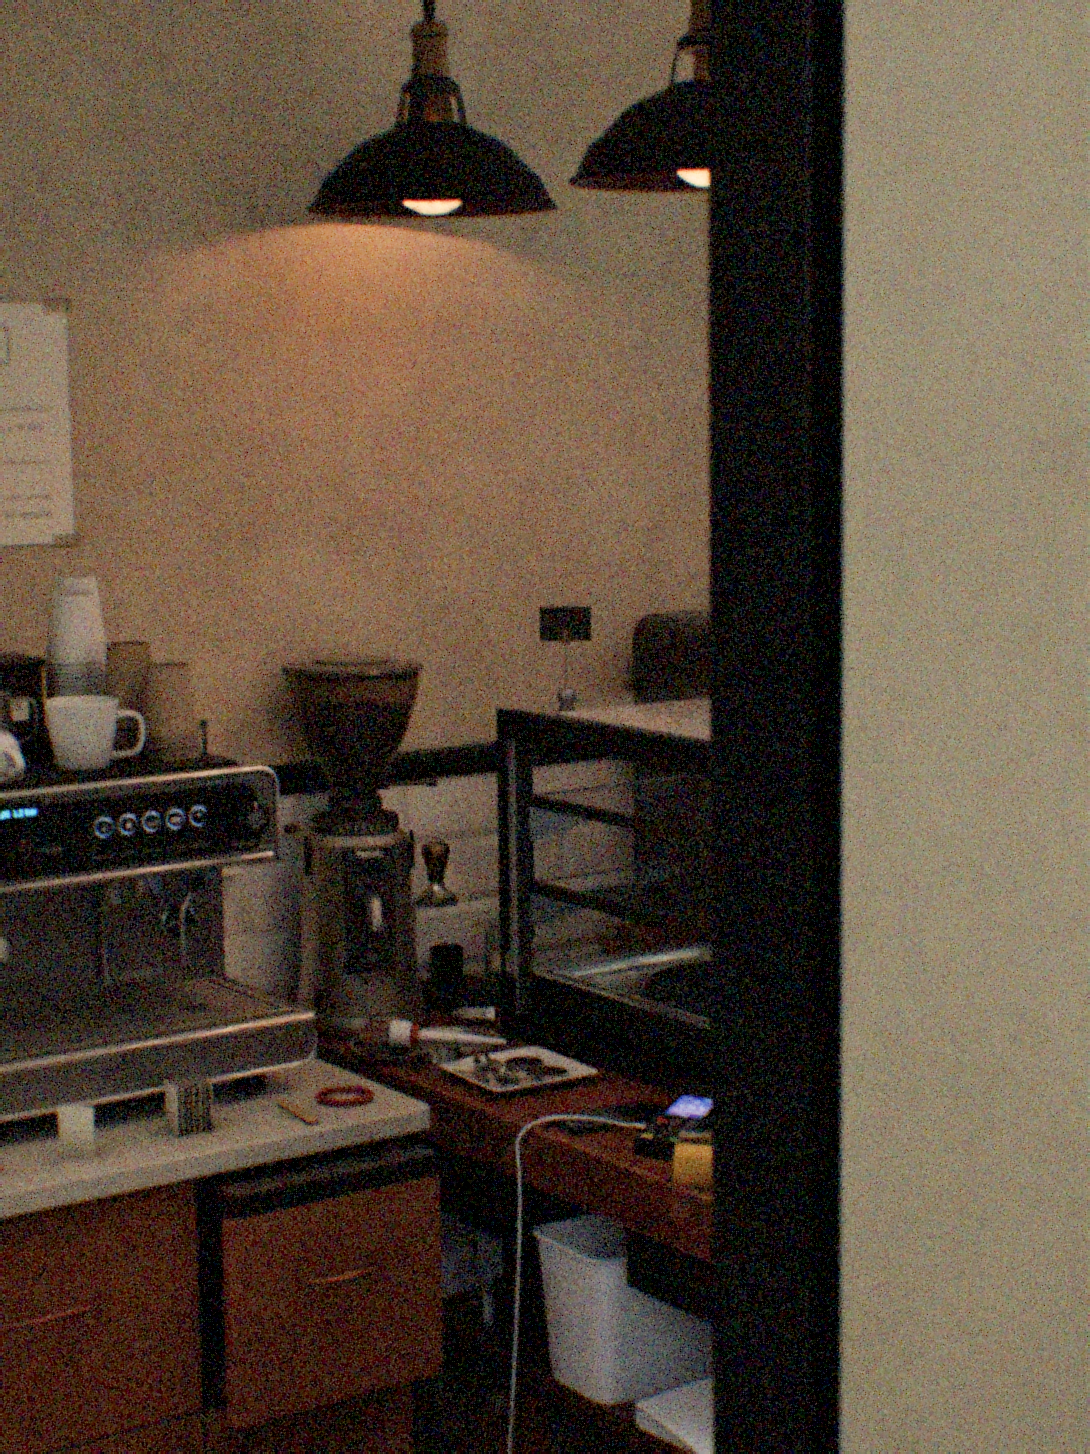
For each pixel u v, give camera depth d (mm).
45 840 3153
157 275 3727
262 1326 3072
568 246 4137
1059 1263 518
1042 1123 518
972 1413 543
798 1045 595
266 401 3850
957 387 520
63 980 3362
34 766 3287
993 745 520
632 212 4203
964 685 526
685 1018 3515
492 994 3979
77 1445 3031
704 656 4060
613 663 4274
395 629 4022
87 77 3634
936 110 518
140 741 3277
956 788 530
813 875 589
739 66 583
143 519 3754
